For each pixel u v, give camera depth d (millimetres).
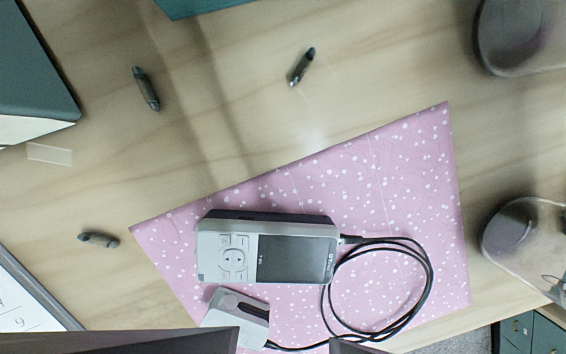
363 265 168
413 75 131
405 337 199
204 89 122
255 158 136
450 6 122
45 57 103
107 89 117
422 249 162
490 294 194
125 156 128
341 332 187
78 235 132
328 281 132
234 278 125
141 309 161
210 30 114
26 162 124
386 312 185
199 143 130
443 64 131
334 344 61
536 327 1207
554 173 162
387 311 185
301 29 118
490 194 162
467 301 193
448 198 159
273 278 128
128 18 109
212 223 119
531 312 1207
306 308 175
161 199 138
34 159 124
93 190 132
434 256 174
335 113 133
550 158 158
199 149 131
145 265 150
